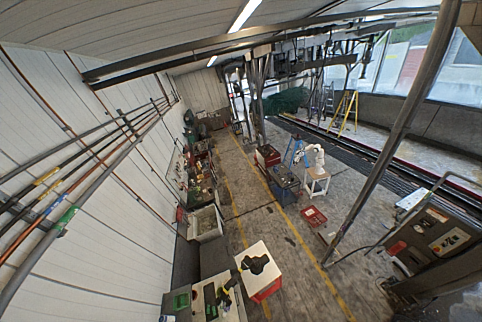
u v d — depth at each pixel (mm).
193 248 2308
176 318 1106
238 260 1722
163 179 2165
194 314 1359
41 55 865
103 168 1145
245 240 2757
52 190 690
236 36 1415
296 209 3062
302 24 1525
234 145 6415
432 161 3170
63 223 669
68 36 895
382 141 4262
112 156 1292
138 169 1628
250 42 1475
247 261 1339
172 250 1704
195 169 3579
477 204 2110
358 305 1668
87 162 1015
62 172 817
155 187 1857
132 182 1447
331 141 4869
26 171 638
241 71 5008
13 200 517
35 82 791
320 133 5387
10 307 410
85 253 785
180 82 7092
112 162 1267
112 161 1271
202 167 3831
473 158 2880
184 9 1081
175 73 5694
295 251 2393
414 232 1328
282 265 2266
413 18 1850
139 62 1292
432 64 471
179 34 1601
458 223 967
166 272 1439
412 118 607
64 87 999
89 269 772
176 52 1340
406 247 1450
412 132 4021
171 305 1202
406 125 626
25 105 707
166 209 1931
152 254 1345
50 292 561
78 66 1195
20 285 438
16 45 701
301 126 6415
